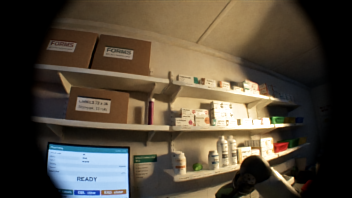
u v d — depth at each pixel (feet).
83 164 1.725
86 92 1.841
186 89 2.826
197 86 2.687
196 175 2.151
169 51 3.560
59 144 1.653
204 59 4.004
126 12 2.655
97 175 1.761
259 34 3.372
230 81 4.202
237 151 2.775
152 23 3.051
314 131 6.496
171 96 3.136
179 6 2.619
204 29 3.302
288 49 3.895
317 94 7.222
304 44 3.533
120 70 2.165
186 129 2.326
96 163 1.822
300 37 3.259
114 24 2.935
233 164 2.593
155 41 3.471
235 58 4.423
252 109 4.287
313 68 4.993
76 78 2.072
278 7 2.434
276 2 2.319
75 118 1.674
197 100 3.472
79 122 1.672
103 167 1.849
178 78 2.640
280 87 5.644
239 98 3.578
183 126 2.320
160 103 3.042
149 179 2.466
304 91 7.170
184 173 2.164
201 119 2.573
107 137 2.390
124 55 2.265
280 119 3.830
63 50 1.822
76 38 1.969
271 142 3.287
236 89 3.268
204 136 3.257
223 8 2.650
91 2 2.242
